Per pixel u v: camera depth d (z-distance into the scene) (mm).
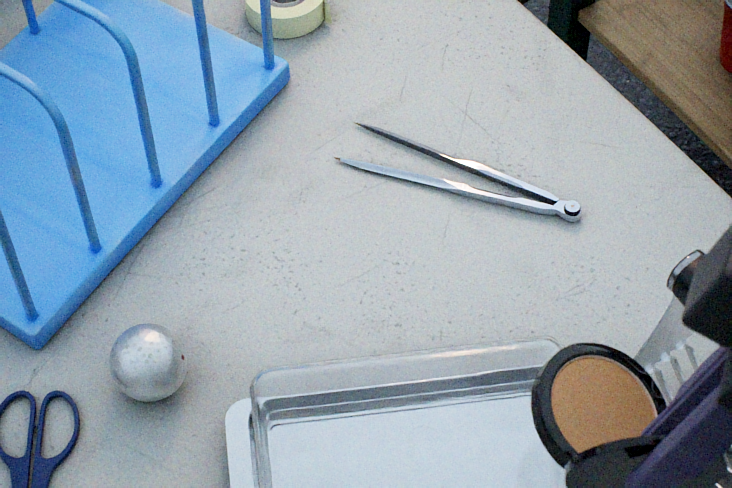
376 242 825
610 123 877
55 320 781
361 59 913
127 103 869
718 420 516
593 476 596
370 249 822
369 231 830
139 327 745
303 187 850
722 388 479
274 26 916
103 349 784
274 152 867
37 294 785
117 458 742
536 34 924
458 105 887
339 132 876
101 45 900
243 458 724
